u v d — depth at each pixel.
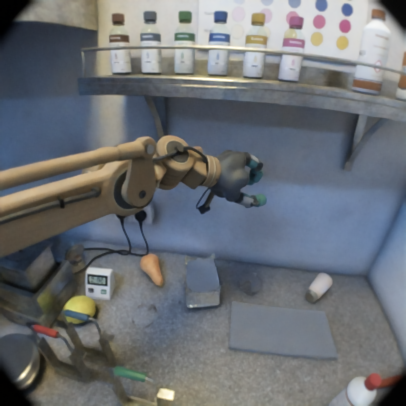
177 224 0.832
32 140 0.755
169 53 0.574
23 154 0.789
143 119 0.668
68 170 0.206
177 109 0.640
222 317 0.665
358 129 0.578
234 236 0.819
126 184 0.283
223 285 0.767
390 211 0.683
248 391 0.495
